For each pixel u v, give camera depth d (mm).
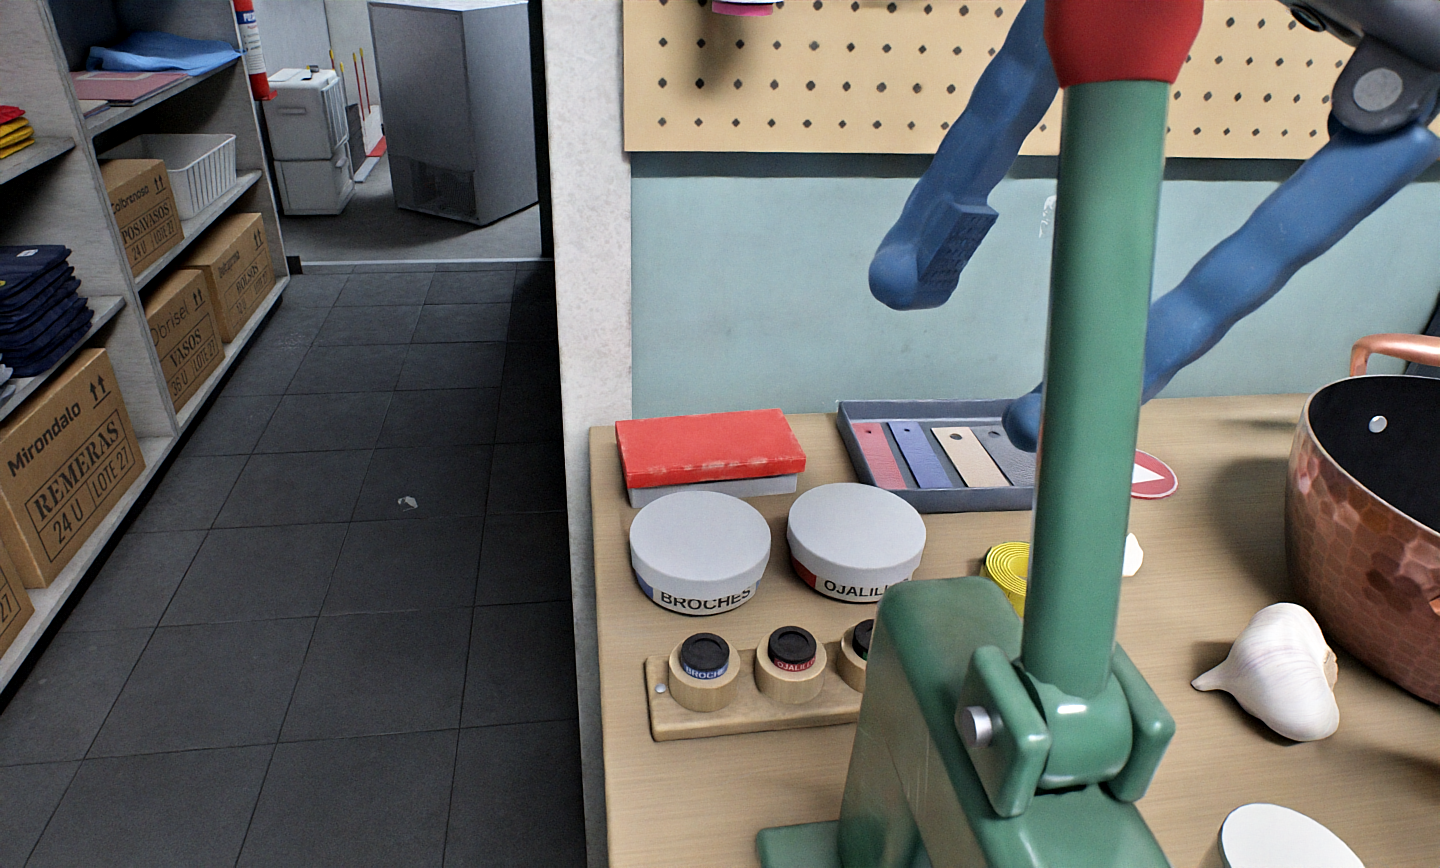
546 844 1310
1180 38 181
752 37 557
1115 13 179
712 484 609
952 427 705
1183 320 227
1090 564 208
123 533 1877
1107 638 214
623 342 662
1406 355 613
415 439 2255
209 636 1640
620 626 507
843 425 686
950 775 245
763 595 535
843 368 714
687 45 554
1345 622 494
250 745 1439
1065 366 203
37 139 1663
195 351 2221
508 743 1465
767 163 619
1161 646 509
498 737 1474
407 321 2858
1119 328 196
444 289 3096
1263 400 780
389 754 1435
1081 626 212
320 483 2073
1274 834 296
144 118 2590
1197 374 772
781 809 408
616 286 639
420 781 1394
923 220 278
